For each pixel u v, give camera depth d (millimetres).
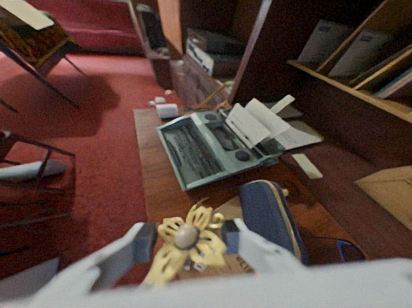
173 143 361
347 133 474
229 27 846
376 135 409
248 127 290
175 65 1461
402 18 279
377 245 271
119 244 58
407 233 295
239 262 221
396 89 270
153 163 328
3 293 460
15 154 994
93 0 2080
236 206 281
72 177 938
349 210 314
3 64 1807
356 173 397
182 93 1400
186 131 357
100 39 2175
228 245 69
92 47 2279
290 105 636
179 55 1522
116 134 1252
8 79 1598
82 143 1136
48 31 1155
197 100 939
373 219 307
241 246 68
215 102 668
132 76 2072
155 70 1624
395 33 313
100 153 1095
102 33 2119
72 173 956
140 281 652
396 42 326
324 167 395
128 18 2362
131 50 2478
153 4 1520
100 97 1603
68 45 1393
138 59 2574
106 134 1236
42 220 689
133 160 1092
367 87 317
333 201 324
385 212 323
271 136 284
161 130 386
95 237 739
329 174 380
